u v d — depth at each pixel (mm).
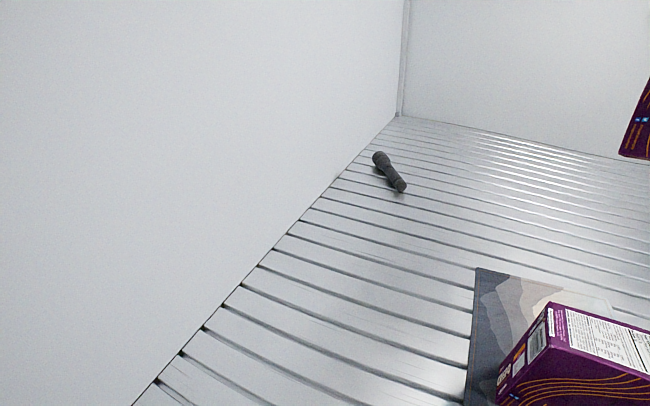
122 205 295
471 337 439
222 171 432
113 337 313
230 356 422
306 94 590
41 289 234
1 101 186
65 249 247
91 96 237
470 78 1102
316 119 656
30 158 208
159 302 372
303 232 658
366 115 950
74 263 257
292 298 514
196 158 380
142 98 285
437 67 1135
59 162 227
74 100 225
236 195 475
